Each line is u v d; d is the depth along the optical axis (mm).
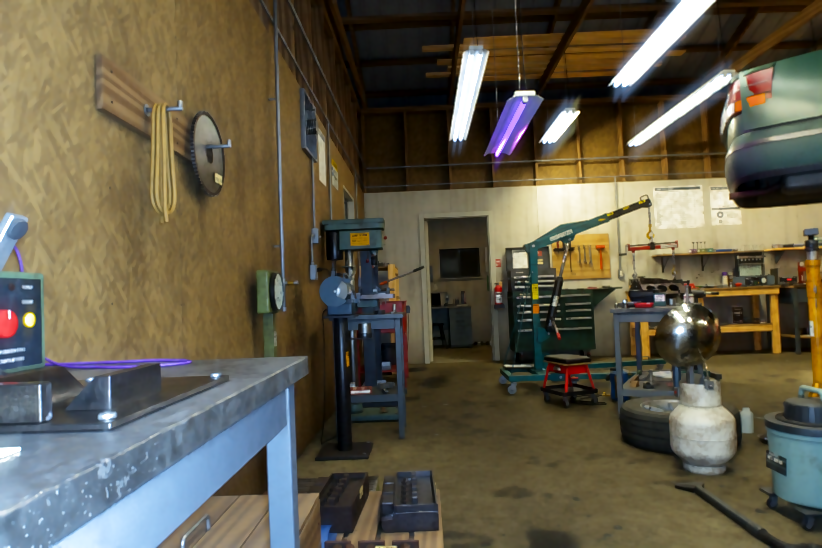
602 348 7672
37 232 1139
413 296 7749
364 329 3409
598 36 6201
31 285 827
